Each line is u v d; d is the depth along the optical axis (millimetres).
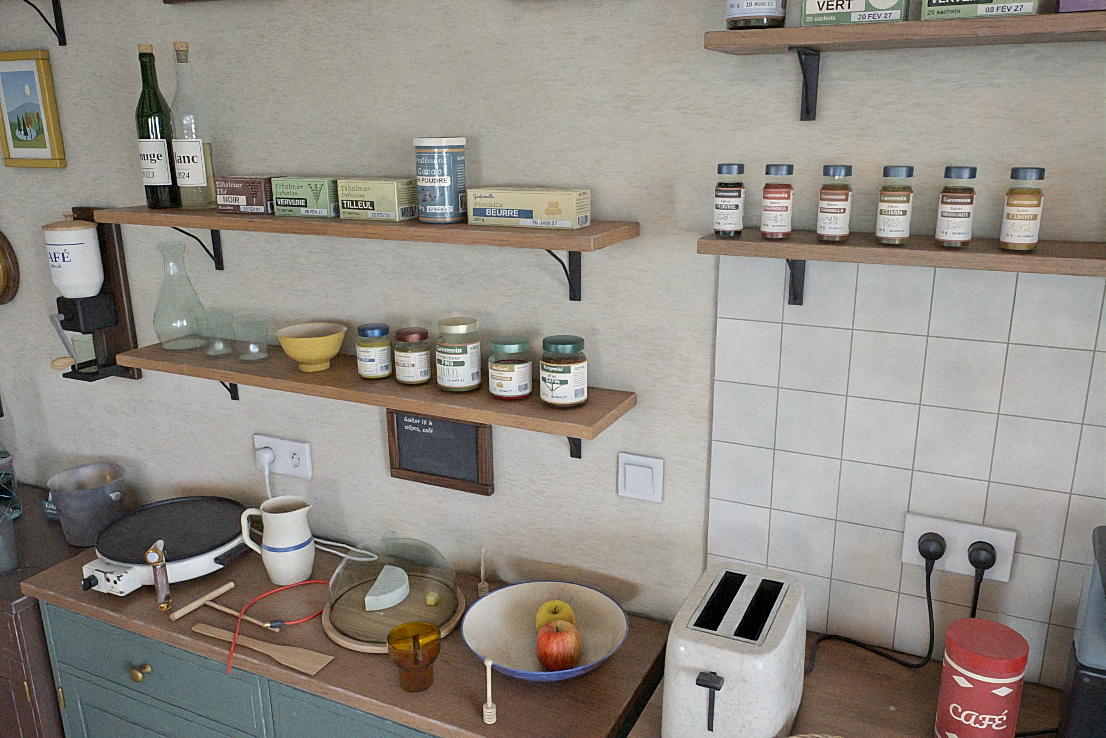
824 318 1378
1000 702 1173
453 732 1372
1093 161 1177
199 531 1873
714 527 1557
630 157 1458
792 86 1319
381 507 1906
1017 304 1254
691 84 1384
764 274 1402
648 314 1516
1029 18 1027
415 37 1577
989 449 1321
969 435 1328
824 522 1465
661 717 1311
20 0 1994
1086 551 1298
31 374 2338
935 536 1368
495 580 1818
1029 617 1358
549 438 1671
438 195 1469
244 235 1879
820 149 1325
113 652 1763
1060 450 1278
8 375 2385
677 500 1584
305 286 1840
